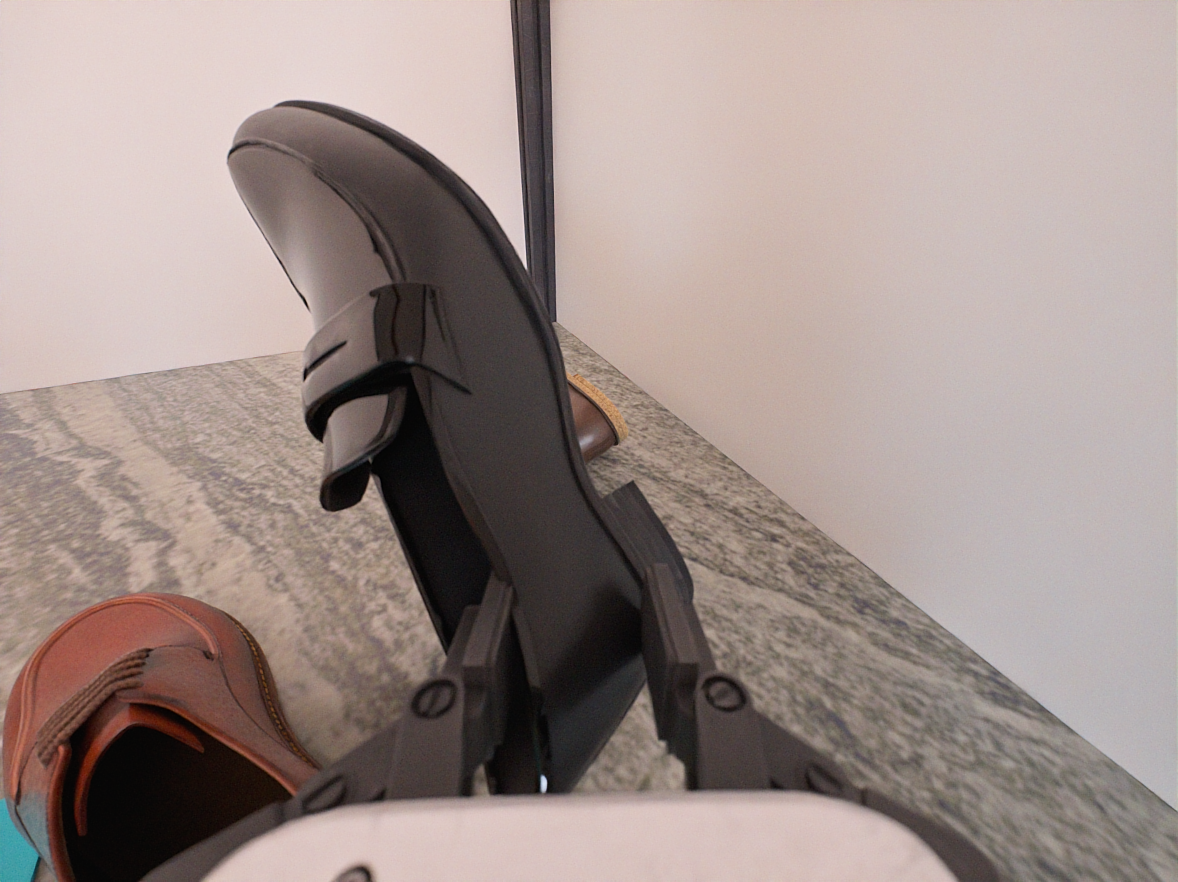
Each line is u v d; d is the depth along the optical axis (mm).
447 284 134
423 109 540
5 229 431
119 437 438
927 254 250
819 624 300
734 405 426
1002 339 231
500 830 53
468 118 569
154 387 522
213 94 449
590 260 601
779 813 56
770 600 314
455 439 124
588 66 483
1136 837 212
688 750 92
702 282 418
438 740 77
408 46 502
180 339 548
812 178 296
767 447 403
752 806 56
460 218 147
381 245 135
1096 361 203
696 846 52
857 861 51
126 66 412
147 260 493
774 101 305
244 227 519
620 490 155
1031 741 245
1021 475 240
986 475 254
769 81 304
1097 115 183
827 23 262
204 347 565
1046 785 228
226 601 294
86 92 409
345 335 127
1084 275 198
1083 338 204
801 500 384
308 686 252
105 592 296
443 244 138
